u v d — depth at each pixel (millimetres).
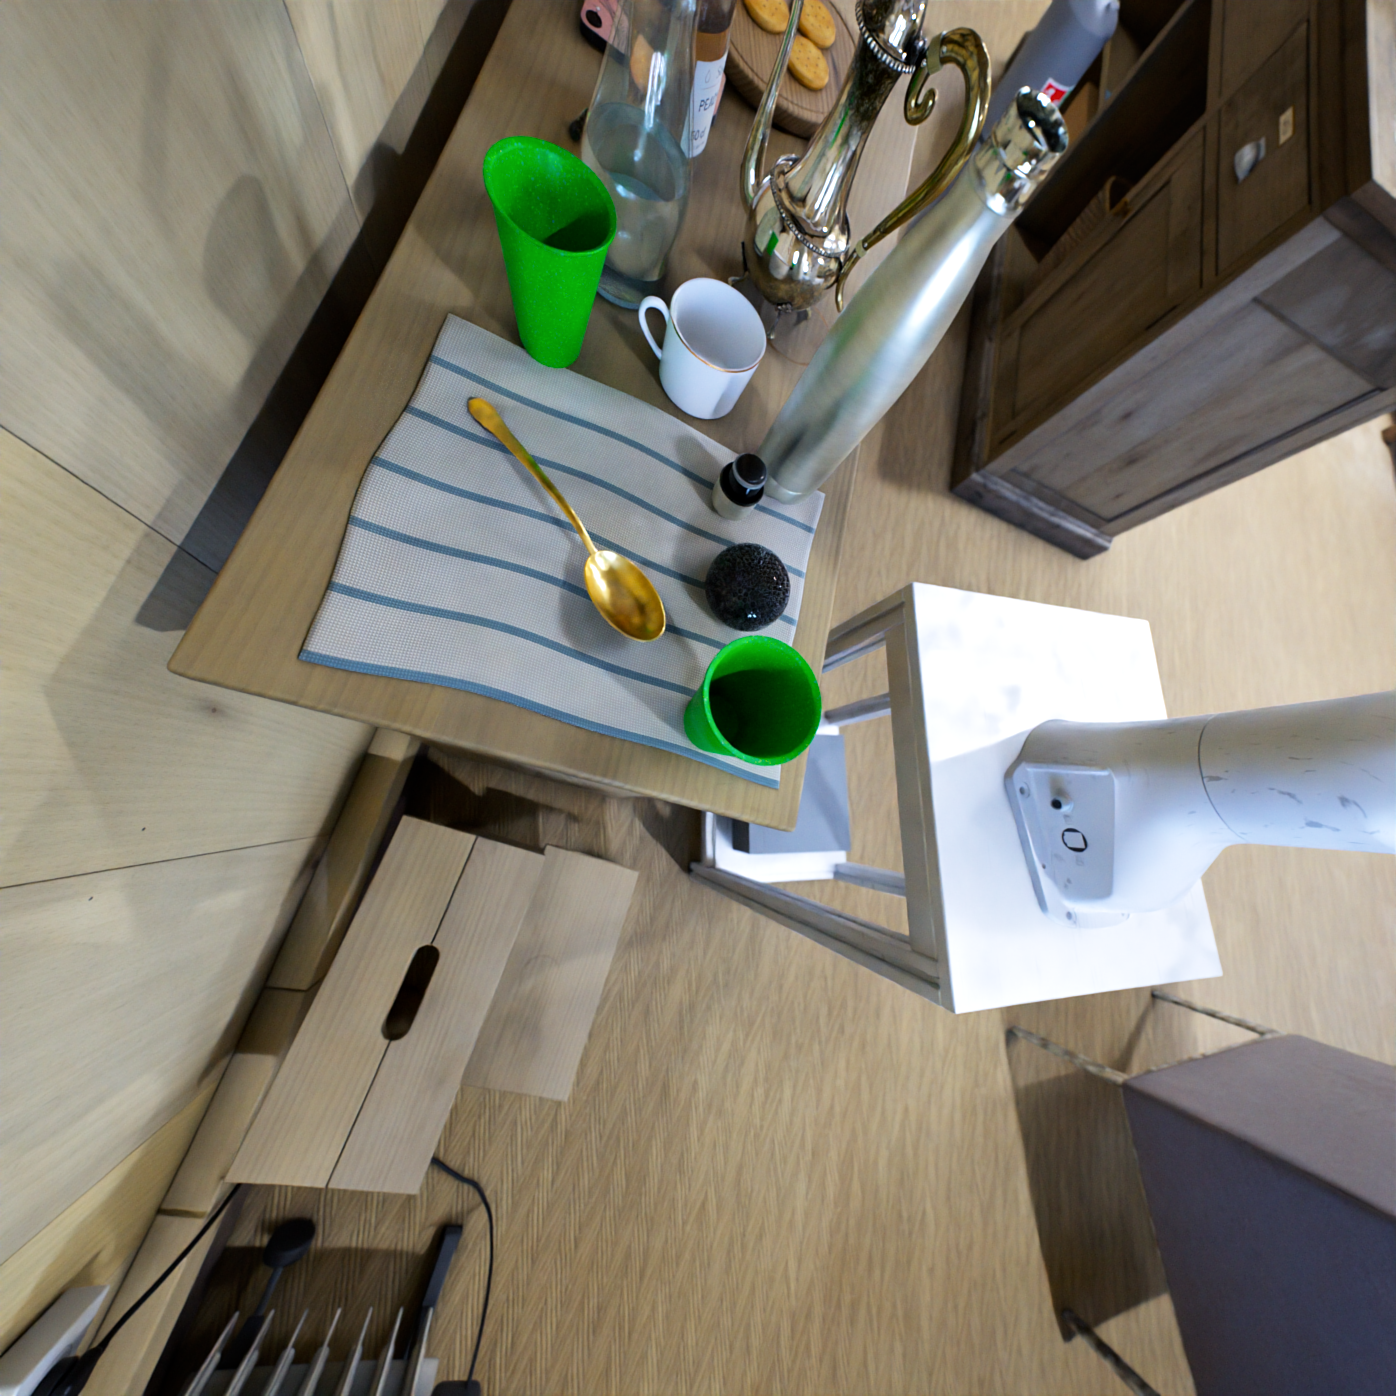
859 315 314
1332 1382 914
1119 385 1375
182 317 315
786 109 548
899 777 534
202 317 327
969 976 460
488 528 373
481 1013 642
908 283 287
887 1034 1329
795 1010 1259
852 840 1406
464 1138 991
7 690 286
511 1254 984
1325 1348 917
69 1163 469
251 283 355
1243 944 1856
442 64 500
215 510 378
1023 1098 1430
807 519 475
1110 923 517
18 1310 484
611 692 380
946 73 2280
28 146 237
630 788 374
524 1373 962
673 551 421
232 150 320
